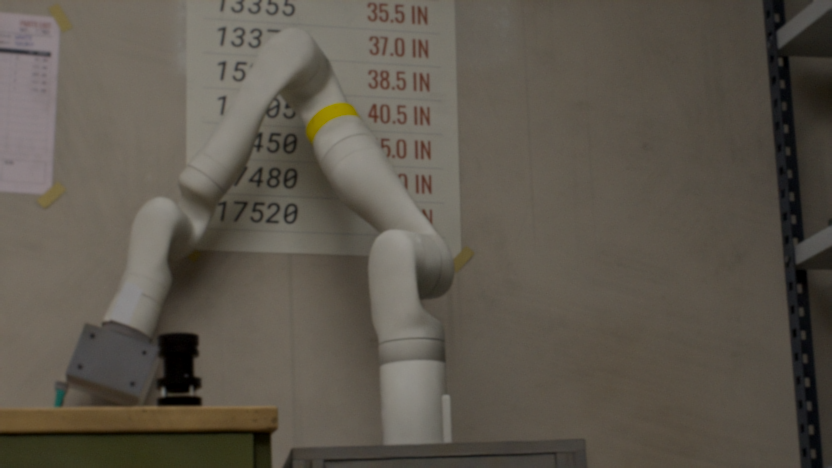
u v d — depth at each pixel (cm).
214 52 343.8
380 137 348.7
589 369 350.2
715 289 360.0
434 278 308.2
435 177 349.9
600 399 349.6
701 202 362.9
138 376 314.5
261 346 335.2
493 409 343.9
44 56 335.6
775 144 360.9
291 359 336.1
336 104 328.4
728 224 363.4
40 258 328.3
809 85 374.0
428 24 355.7
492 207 351.7
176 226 322.3
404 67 352.7
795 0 377.0
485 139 354.0
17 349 324.2
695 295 358.6
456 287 346.7
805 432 347.9
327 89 334.0
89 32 338.6
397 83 351.7
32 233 328.8
